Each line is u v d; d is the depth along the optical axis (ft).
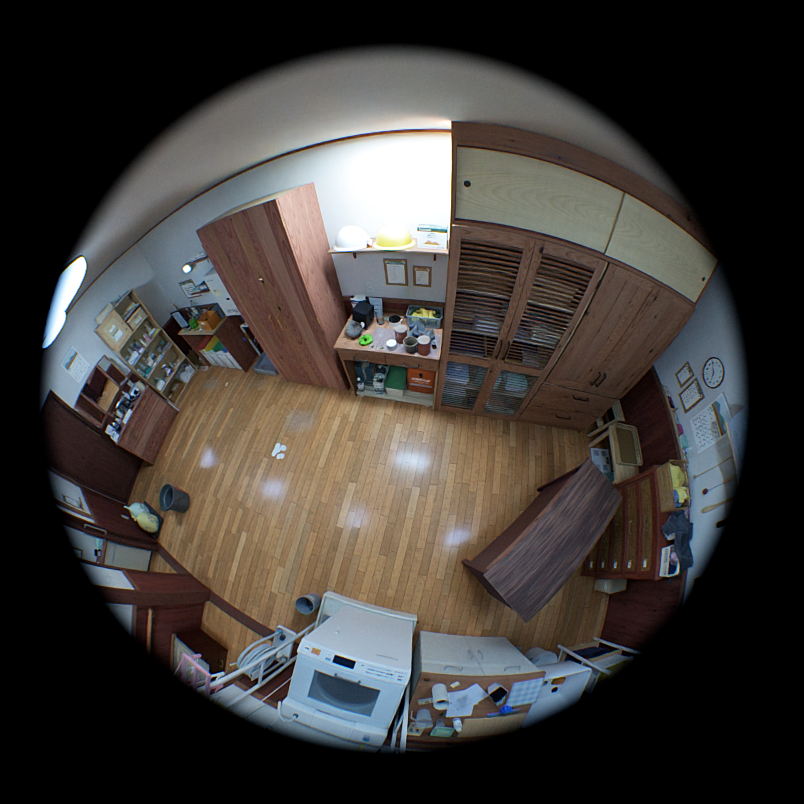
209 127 0.452
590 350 4.295
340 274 6.459
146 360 7.531
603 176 1.588
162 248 5.771
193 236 5.440
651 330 3.141
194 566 5.483
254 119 0.650
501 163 2.171
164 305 8.211
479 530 6.095
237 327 9.079
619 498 3.596
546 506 4.521
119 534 3.991
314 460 7.696
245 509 6.802
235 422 8.756
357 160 3.564
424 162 3.421
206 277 6.127
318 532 6.398
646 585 2.759
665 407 4.148
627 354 3.917
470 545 5.890
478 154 2.157
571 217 2.448
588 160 1.511
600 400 5.453
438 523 6.350
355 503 6.853
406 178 3.817
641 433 5.166
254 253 4.456
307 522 6.575
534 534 3.625
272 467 7.625
